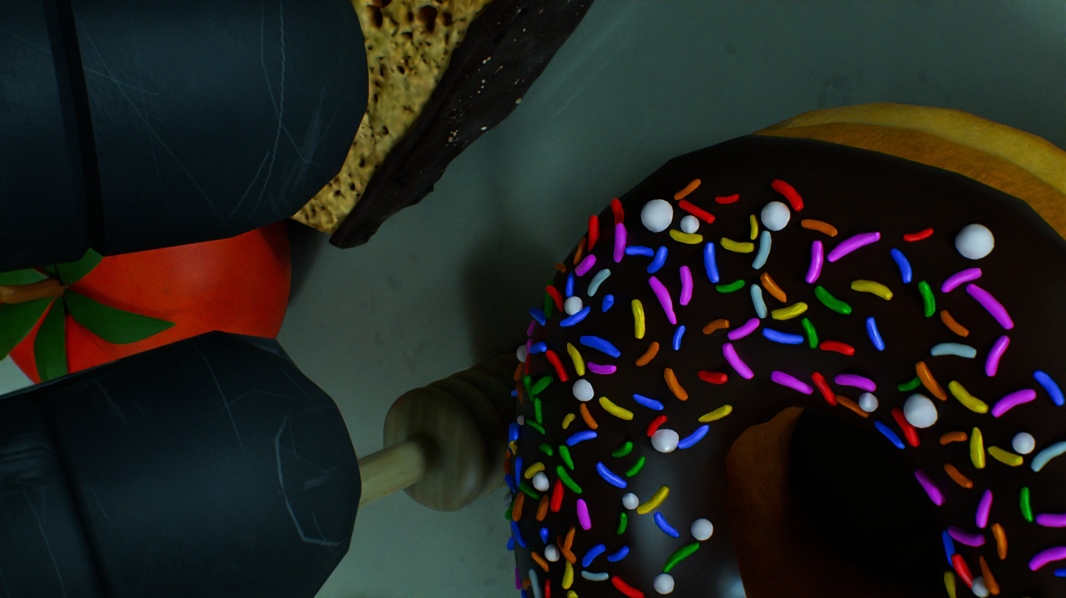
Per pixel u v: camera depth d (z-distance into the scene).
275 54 0.113
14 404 0.119
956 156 0.191
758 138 0.201
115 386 0.119
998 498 0.176
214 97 0.112
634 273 0.200
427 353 0.288
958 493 0.182
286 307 0.293
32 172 0.109
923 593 0.220
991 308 0.176
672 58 0.245
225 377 0.121
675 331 0.198
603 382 0.206
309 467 0.121
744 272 0.191
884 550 0.242
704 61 0.242
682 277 0.194
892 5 0.223
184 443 0.116
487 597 0.292
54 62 0.108
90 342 0.276
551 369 0.213
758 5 0.234
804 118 0.214
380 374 0.295
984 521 0.177
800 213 0.188
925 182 0.186
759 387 0.199
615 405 0.207
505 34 0.237
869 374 0.186
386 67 0.246
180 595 0.116
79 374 0.122
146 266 0.268
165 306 0.269
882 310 0.182
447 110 0.244
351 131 0.121
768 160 0.195
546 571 0.225
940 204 0.183
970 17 0.217
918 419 0.180
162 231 0.117
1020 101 0.215
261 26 0.113
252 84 0.113
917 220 0.183
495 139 0.268
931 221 0.182
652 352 0.201
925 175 0.187
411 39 0.243
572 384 0.210
